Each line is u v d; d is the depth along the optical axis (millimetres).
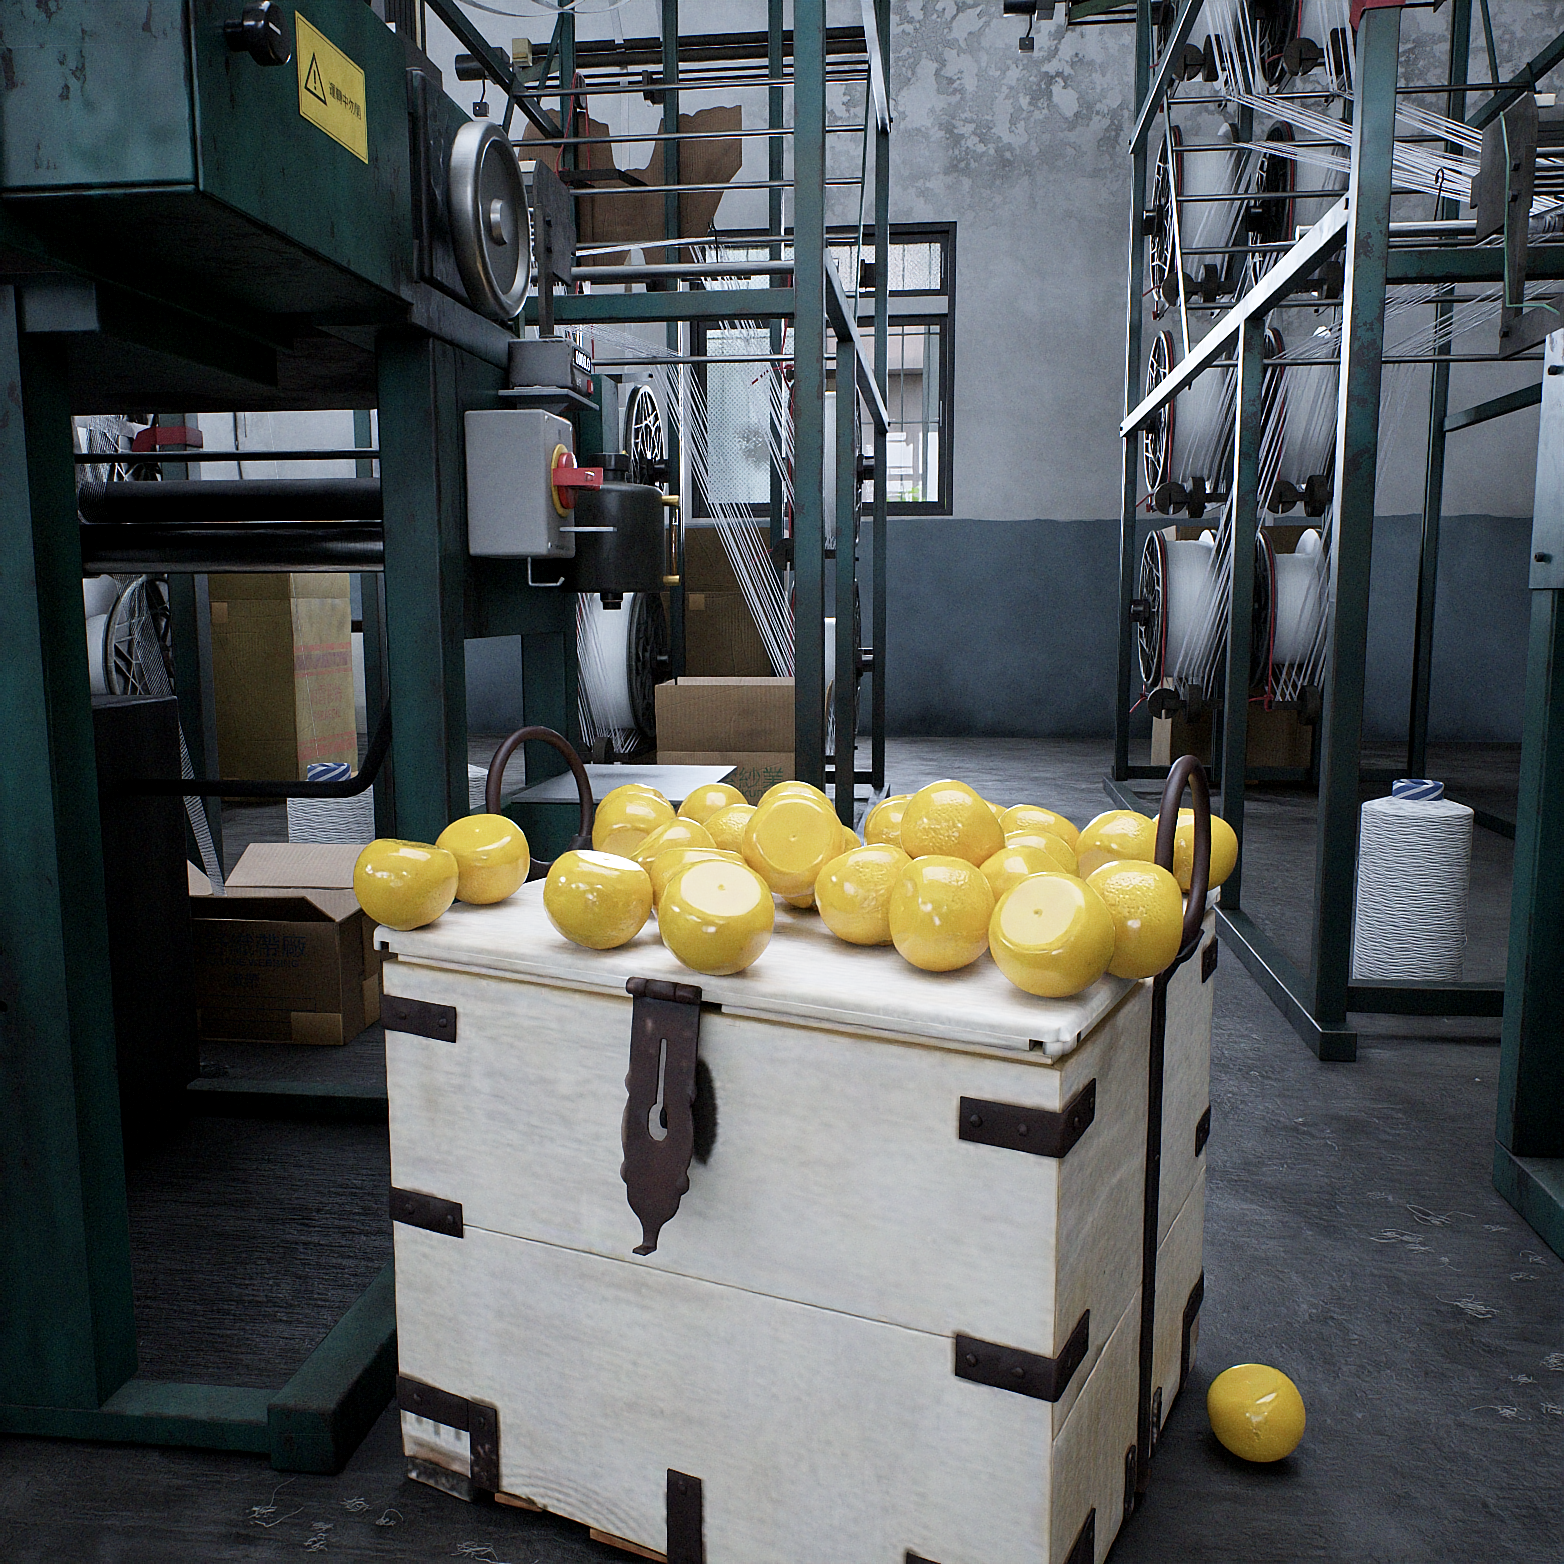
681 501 4027
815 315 1858
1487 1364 1068
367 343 1114
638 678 3887
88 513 1594
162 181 739
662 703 2998
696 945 733
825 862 834
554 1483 869
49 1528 885
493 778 1013
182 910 1531
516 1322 867
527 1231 853
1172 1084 917
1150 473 4076
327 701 4225
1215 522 5664
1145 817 922
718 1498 808
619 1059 803
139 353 933
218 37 750
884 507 3945
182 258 876
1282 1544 866
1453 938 1940
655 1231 768
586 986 817
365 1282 1202
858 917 794
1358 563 1720
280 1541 872
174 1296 1179
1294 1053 1798
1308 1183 1399
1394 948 1952
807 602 1912
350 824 2187
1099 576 5750
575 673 1502
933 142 5602
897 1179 726
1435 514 3964
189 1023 1549
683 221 3990
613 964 790
